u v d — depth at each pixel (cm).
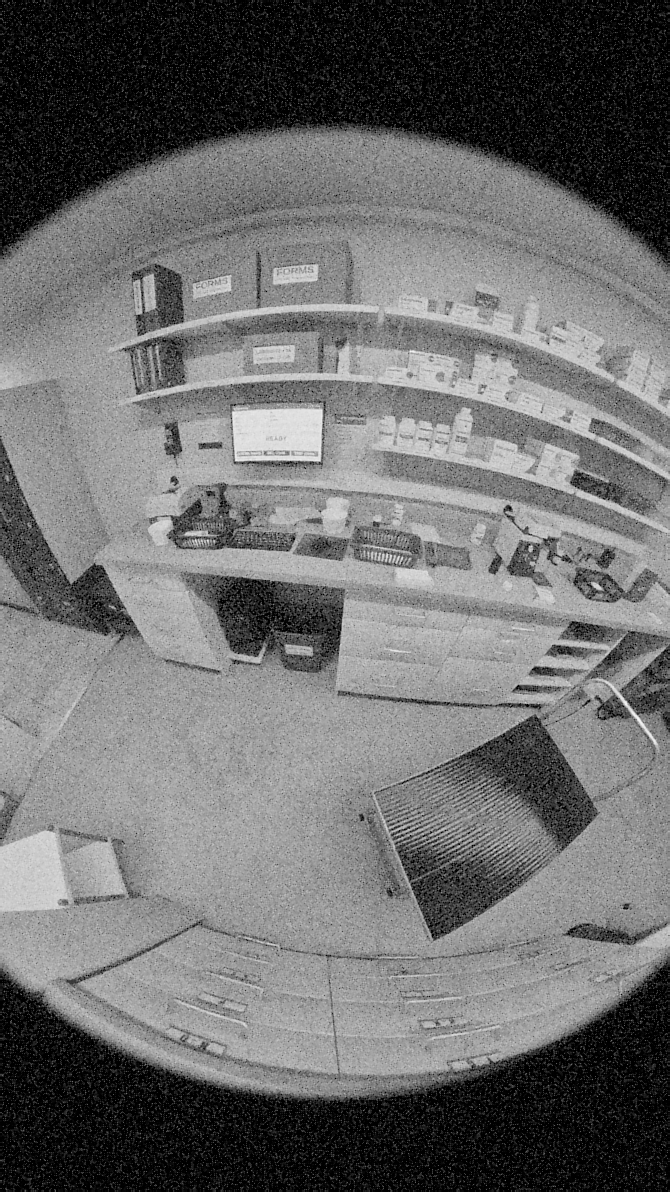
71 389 95.3
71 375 89.4
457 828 59.5
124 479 138.2
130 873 78.3
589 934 45.3
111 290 60.8
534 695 142.2
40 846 49.3
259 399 105.1
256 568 95.5
